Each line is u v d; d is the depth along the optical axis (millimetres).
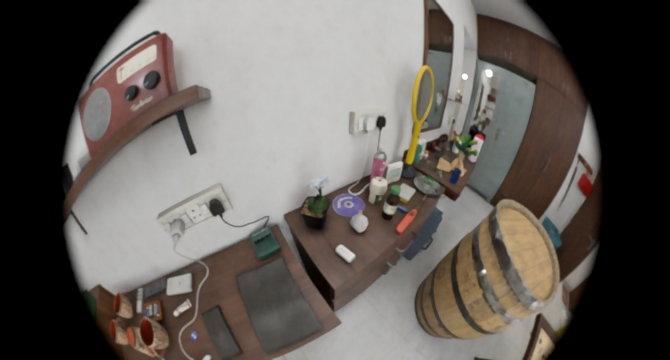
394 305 881
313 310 313
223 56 183
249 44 197
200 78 181
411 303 872
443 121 1004
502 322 192
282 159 423
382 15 275
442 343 559
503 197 1352
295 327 269
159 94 92
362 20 270
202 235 368
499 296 244
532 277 170
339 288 383
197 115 222
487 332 242
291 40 239
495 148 1295
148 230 224
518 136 909
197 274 339
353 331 759
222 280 345
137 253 198
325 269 385
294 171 472
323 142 476
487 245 390
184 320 206
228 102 253
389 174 636
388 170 620
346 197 602
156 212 234
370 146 623
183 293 272
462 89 2355
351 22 264
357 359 594
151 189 206
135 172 156
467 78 1179
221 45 163
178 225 253
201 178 299
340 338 723
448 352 481
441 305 533
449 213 1543
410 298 904
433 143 951
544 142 541
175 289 261
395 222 505
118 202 126
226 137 294
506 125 1020
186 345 145
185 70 147
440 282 619
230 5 102
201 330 206
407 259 1147
